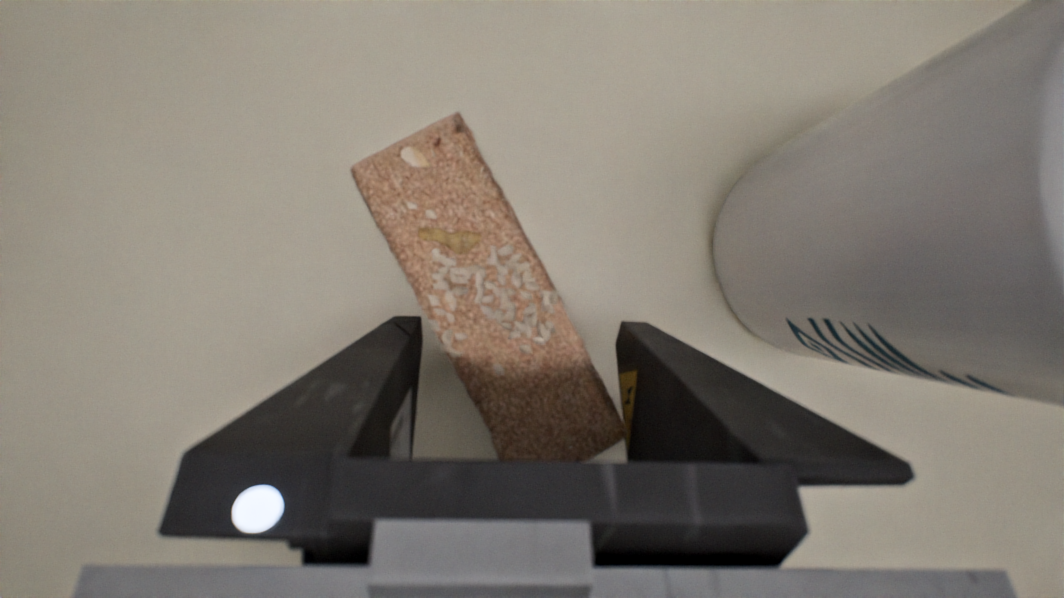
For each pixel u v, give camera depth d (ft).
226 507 0.270
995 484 0.765
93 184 0.762
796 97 0.773
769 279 0.592
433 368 0.761
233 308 0.760
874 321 0.448
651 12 0.773
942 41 0.776
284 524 0.267
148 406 0.757
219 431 0.308
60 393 0.756
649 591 0.261
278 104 0.766
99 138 0.763
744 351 0.765
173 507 0.269
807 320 0.557
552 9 0.772
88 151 0.763
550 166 0.768
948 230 0.337
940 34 0.776
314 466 0.282
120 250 0.761
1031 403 0.767
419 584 0.242
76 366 0.757
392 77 0.769
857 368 0.766
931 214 0.349
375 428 0.358
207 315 0.760
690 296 0.766
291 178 0.765
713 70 0.773
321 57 0.768
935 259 0.353
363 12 0.770
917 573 0.271
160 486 0.755
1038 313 0.299
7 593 0.750
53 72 0.765
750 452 0.305
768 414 0.357
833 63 0.774
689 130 0.771
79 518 0.753
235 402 0.758
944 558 0.762
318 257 0.763
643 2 0.774
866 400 0.765
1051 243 0.276
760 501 0.268
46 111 0.763
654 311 0.765
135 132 0.764
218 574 0.255
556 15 0.772
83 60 0.765
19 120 0.763
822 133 0.532
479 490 0.264
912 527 0.763
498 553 0.249
